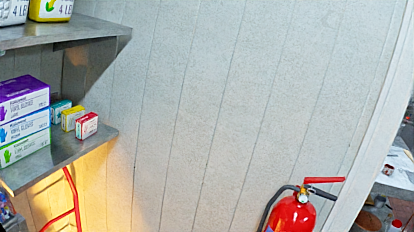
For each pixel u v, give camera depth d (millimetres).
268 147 912
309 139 876
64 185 1232
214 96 923
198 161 982
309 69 839
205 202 1009
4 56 737
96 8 975
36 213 998
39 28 595
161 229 1092
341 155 861
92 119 897
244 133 922
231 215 994
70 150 785
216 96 922
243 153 936
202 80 923
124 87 1001
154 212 1081
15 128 605
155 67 956
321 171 885
